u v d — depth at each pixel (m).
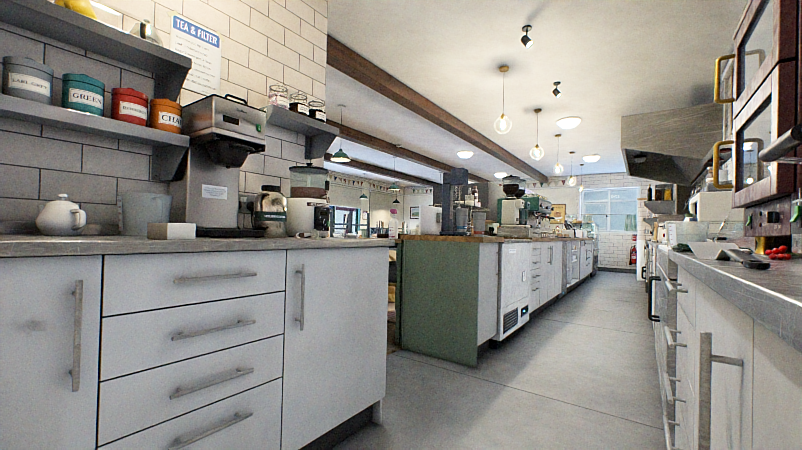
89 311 0.770
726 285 0.370
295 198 1.663
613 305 4.775
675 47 3.248
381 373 1.645
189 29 1.483
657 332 1.897
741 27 1.017
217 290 1.002
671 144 4.098
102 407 0.791
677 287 1.195
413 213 13.321
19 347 0.684
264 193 1.466
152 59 1.263
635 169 6.282
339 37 3.223
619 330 3.487
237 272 1.051
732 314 0.472
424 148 7.354
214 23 1.570
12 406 0.678
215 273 0.997
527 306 3.392
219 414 1.012
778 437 0.310
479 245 2.430
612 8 2.719
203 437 0.938
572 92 4.317
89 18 1.035
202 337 0.970
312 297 1.293
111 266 0.801
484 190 4.666
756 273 0.373
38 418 0.707
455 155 7.935
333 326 1.383
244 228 1.686
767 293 0.249
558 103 4.685
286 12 1.884
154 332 0.874
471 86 4.216
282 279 1.183
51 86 1.010
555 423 1.721
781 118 0.727
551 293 4.409
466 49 3.376
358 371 1.510
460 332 2.484
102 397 0.791
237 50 1.661
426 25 3.003
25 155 1.096
